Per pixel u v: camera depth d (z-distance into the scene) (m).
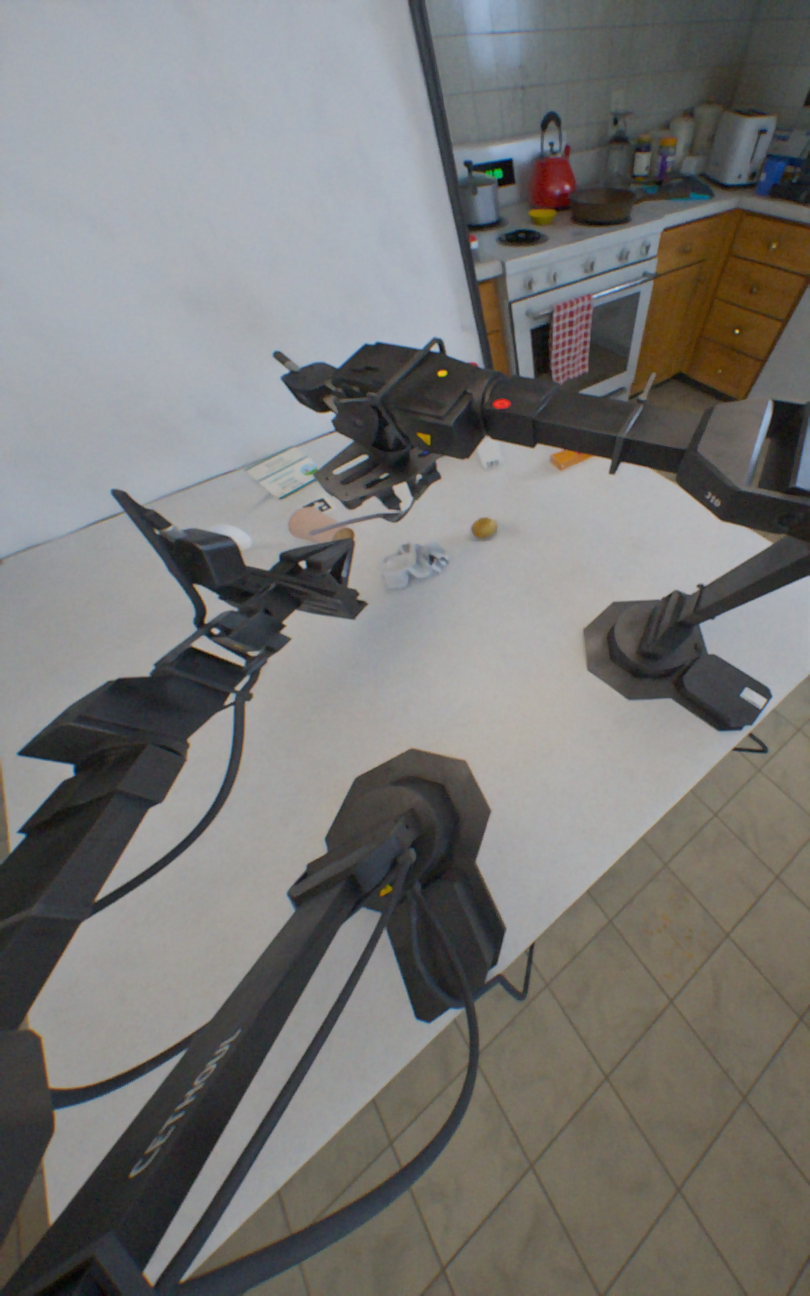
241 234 0.579
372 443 0.295
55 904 0.143
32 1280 0.112
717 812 1.082
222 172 0.526
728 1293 0.679
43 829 0.173
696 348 2.026
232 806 0.476
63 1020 0.376
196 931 0.411
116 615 0.632
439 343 0.234
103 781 0.188
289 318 0.690
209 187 0.528
